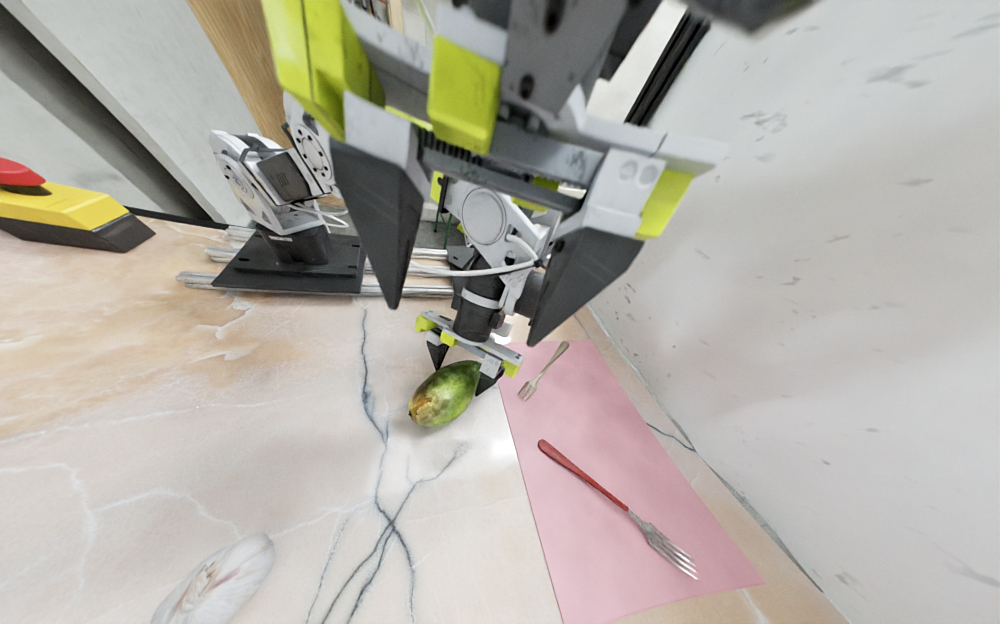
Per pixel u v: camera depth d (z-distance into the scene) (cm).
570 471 31.6
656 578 27.0
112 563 22.2
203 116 118.5
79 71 86.3
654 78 41.9
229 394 30.1
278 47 7.9
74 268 37.7
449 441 31.1
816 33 30.7
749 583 29.0
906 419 25.6
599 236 8.8
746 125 33.7
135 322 34.1
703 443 37.1
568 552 26.4
